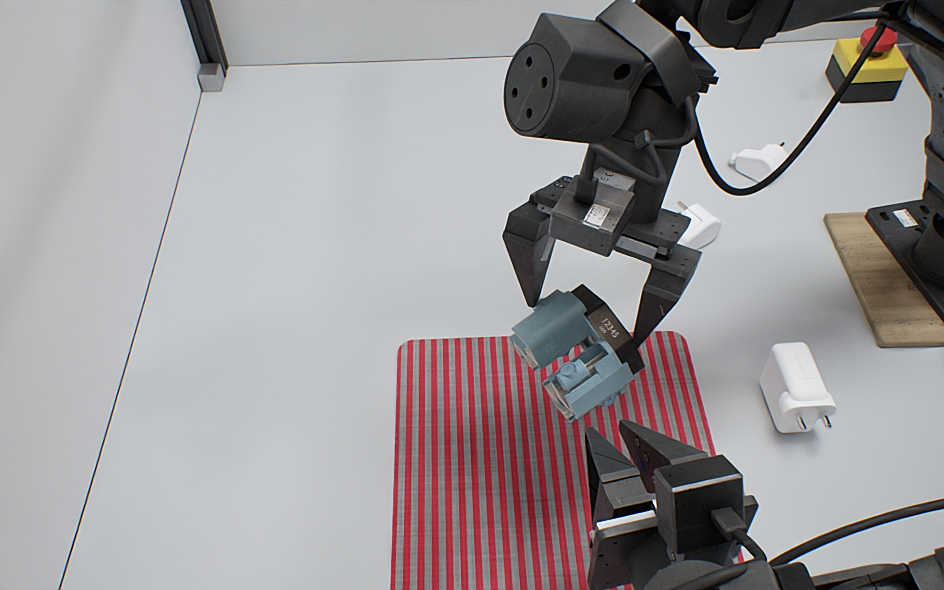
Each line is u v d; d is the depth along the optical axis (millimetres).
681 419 839
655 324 619
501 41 1226
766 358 887
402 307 944
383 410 858
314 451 831
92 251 836
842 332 906
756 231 1003
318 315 940
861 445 820
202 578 755
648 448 581
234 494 805
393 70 1231
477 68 1228
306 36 1213
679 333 910
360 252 1000
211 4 1174
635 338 650
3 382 673
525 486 797
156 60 1036
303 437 841
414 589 739
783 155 1040
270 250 1007
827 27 1227
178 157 1097
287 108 1180
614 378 651
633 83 536
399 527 775
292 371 893
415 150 1116
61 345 767
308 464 822
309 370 893
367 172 1091
